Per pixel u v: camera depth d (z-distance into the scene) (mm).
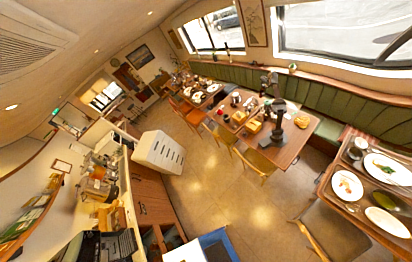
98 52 1370
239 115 1340
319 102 1228
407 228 440
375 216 482
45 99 1095
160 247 916
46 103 1280
